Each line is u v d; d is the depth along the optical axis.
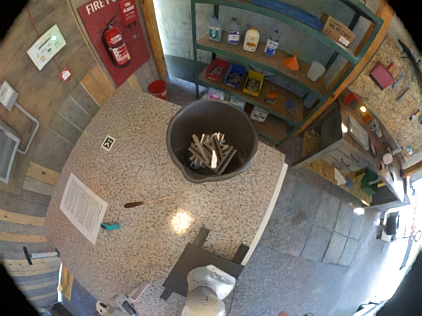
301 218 1.378
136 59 1.341
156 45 1.391
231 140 0.733
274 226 1.362
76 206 0.611
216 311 0.180
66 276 0.781
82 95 0.958
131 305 0.290
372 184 1.244
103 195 0.654
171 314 0.412
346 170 1.030
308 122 1.376
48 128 0.713
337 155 0.974
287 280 1.090
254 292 1.057
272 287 1.065
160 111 0.849
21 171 0.460
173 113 0.844
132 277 0.495
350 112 0.876
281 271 1.149
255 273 1.167
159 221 0.625
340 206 1.395
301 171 1.597
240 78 1.346
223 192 0.684
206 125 0.719
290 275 1.113
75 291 0.758
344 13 0.331
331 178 1.356
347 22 0.380
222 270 0.504
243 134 0.614
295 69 0.871
